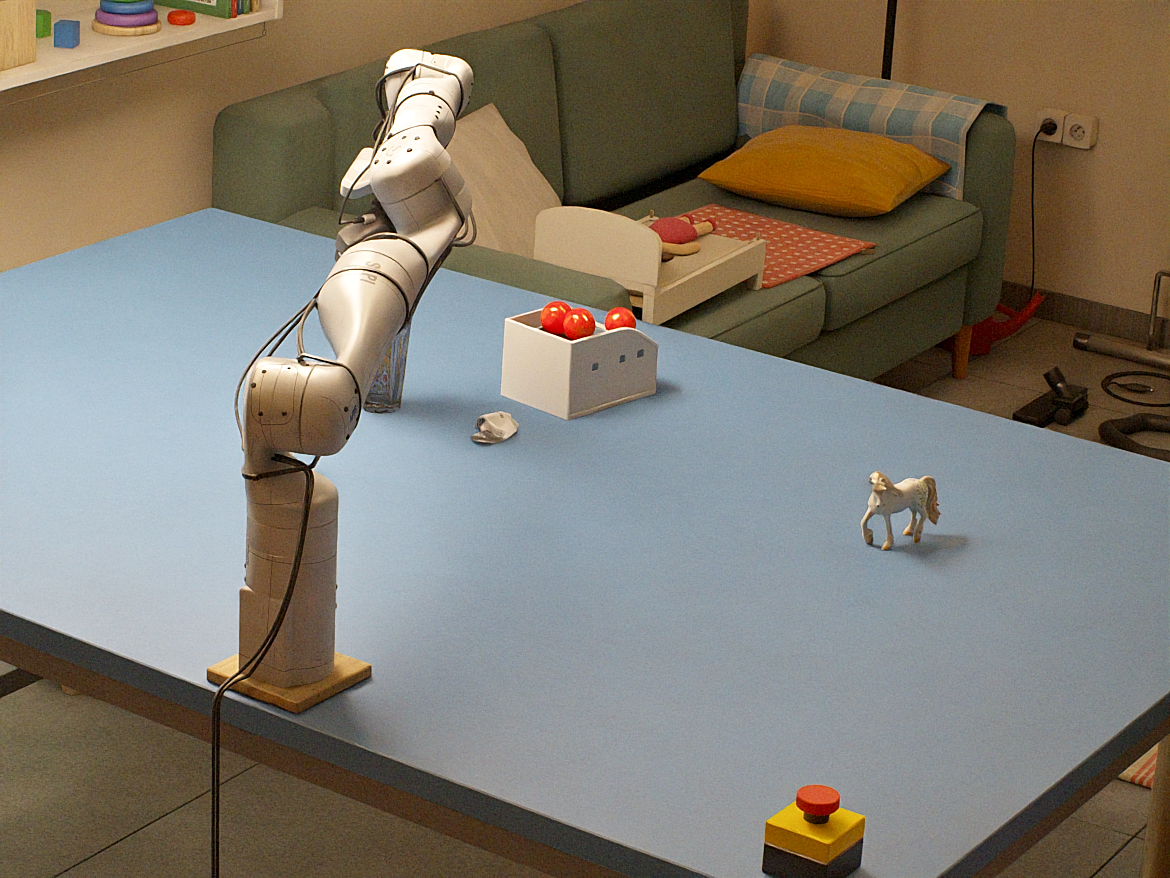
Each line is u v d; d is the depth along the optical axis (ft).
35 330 13.376
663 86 20.714
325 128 17.906
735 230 19.808
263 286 14.134
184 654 10.301
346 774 9.846
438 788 9.583
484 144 18.478
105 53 15.896
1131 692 10.421
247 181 17.799
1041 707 10.272
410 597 10.863
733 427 12.695
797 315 18.686
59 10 16.665
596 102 20.059
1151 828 13.423
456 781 9.536
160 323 13.556
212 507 11.554
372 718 9.923
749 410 12.901
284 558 9.853
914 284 20.062
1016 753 9.928
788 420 12.812
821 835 8.946
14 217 16.768
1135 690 10.438
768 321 18.396
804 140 20.461
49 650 10.472
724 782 9.628
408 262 10.368
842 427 12.767
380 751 9.701
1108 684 10.474
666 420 12.730
